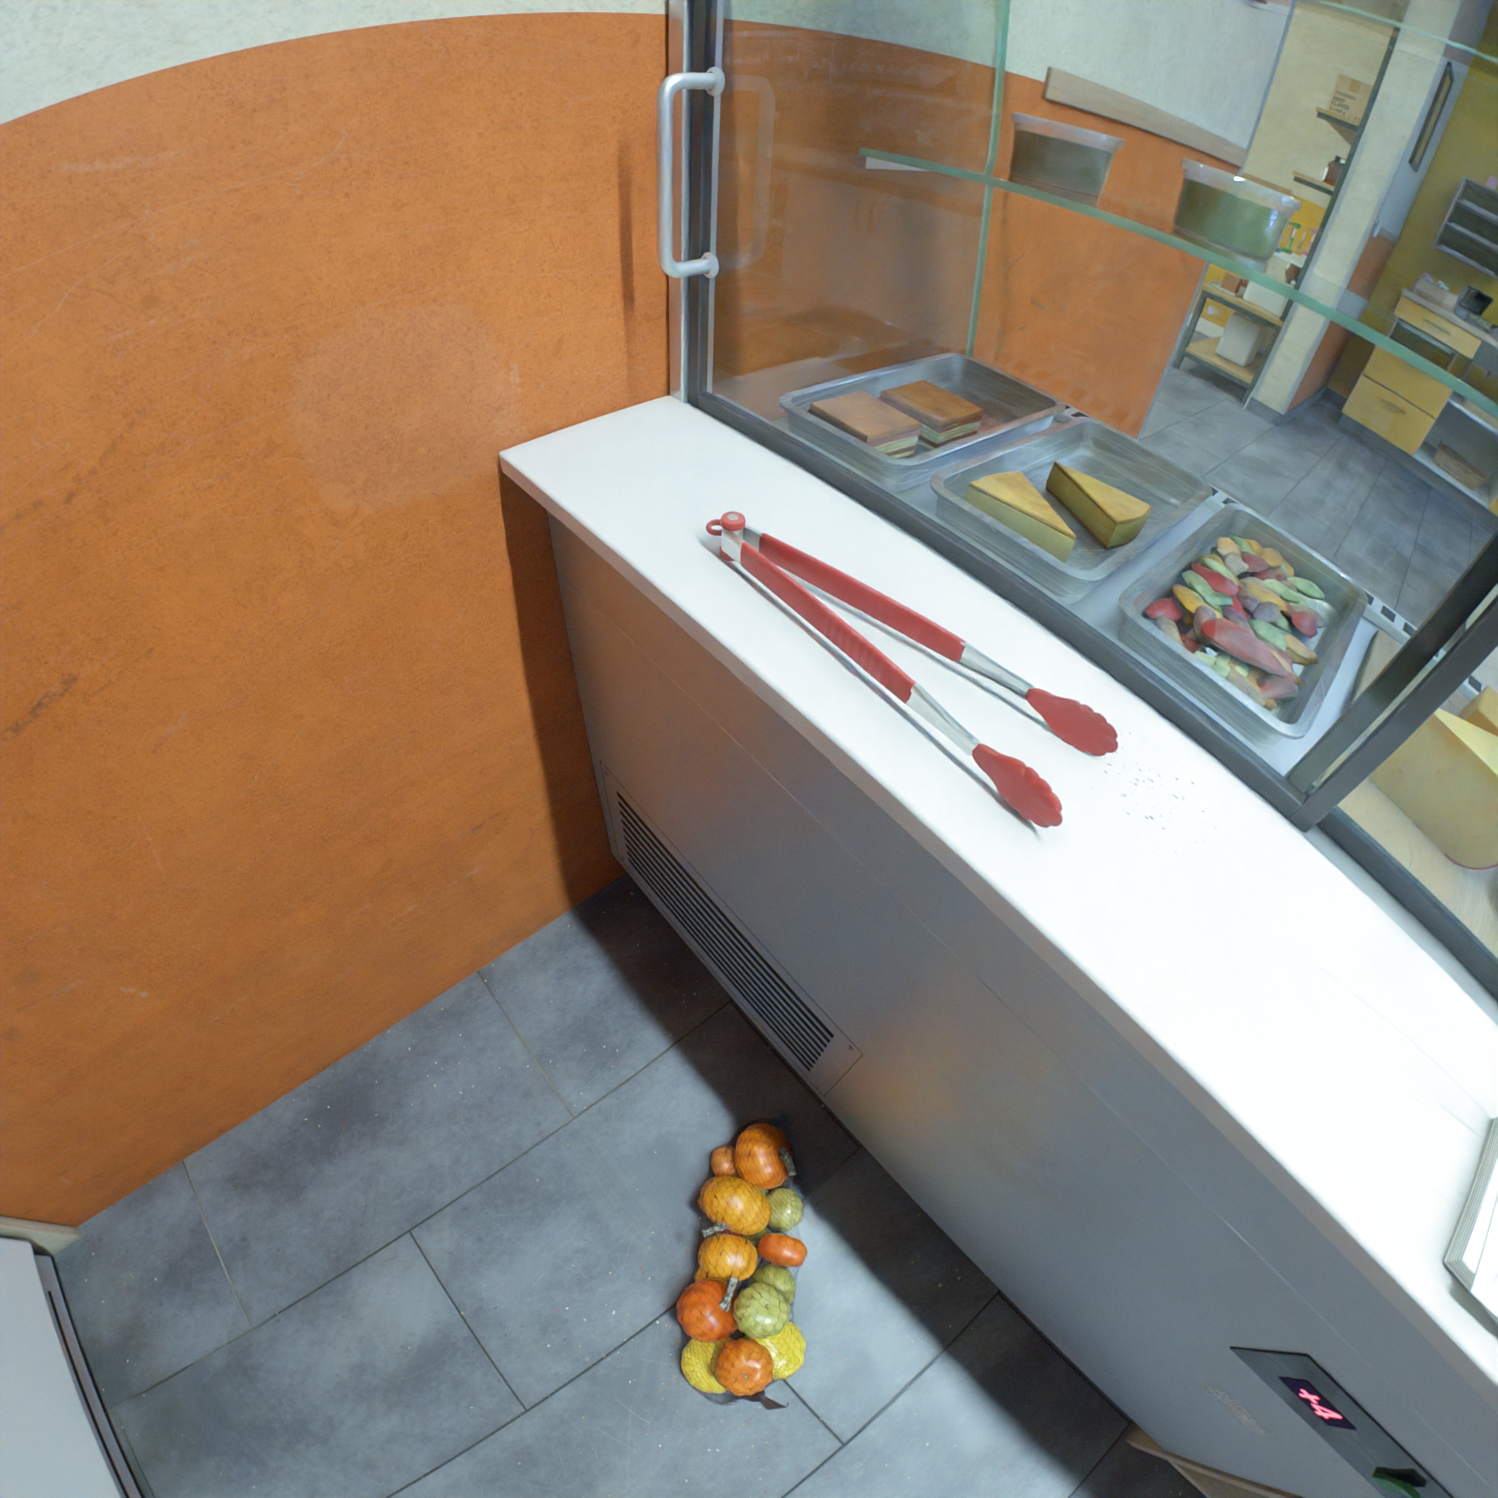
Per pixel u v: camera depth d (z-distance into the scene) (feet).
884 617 1.286
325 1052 2.990
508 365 1.572
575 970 3.522
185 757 1.618
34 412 0.894
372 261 1.181
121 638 1.304
